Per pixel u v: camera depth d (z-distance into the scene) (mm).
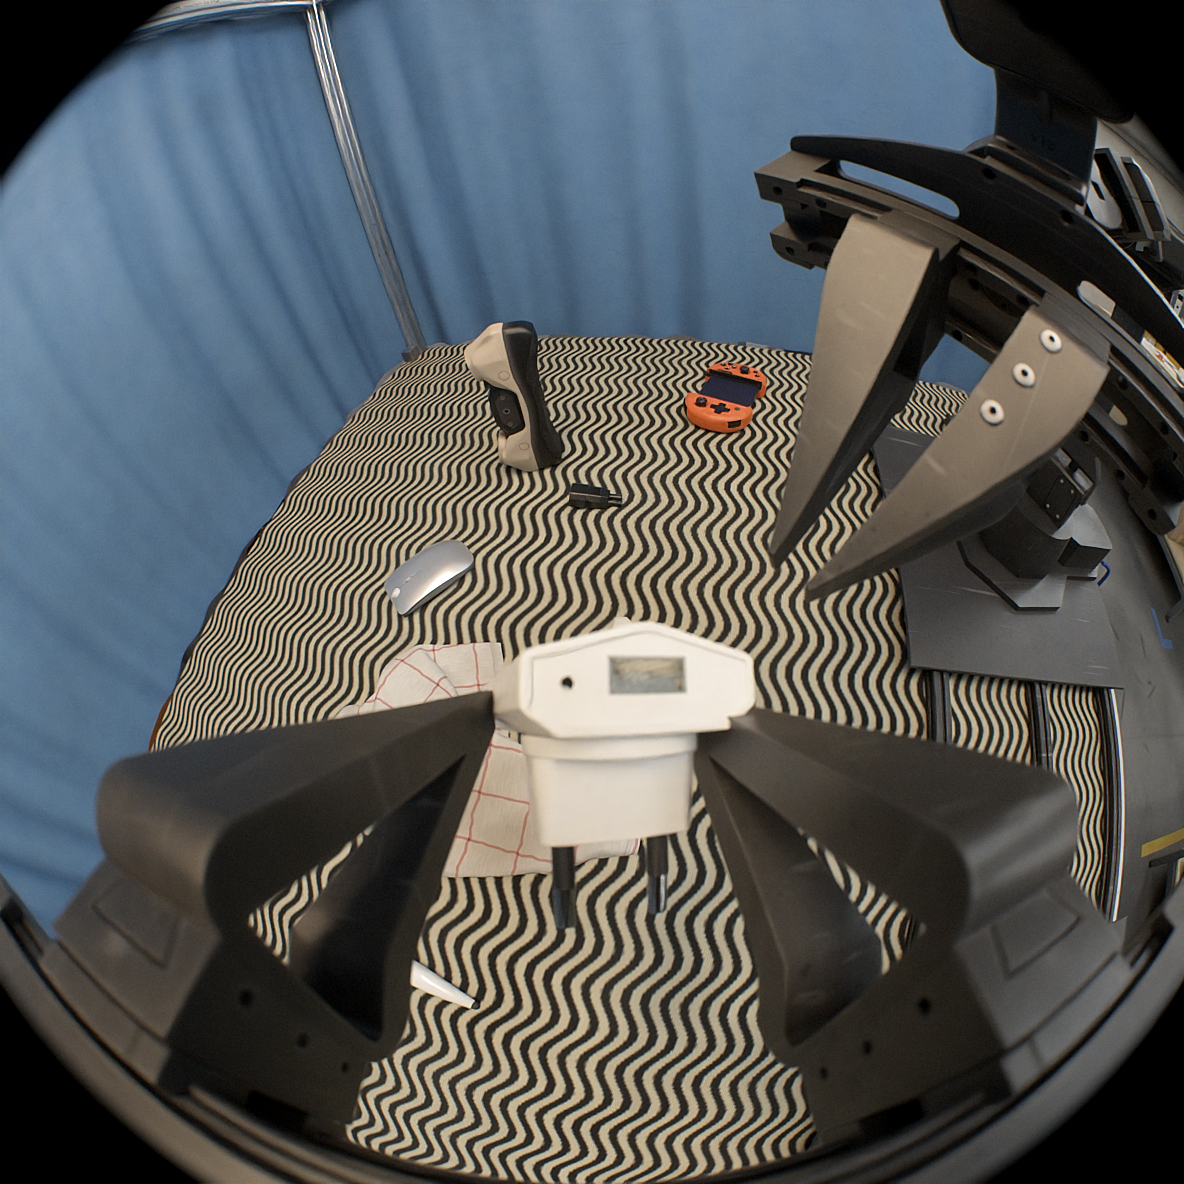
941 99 205
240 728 412
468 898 305
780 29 217
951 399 607
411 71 349
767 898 52
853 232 61
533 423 510
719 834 71
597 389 681
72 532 277
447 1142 143
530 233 646
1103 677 270
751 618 424
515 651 436
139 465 371
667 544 487
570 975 261
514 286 742
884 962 219
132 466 358
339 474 656
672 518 507
